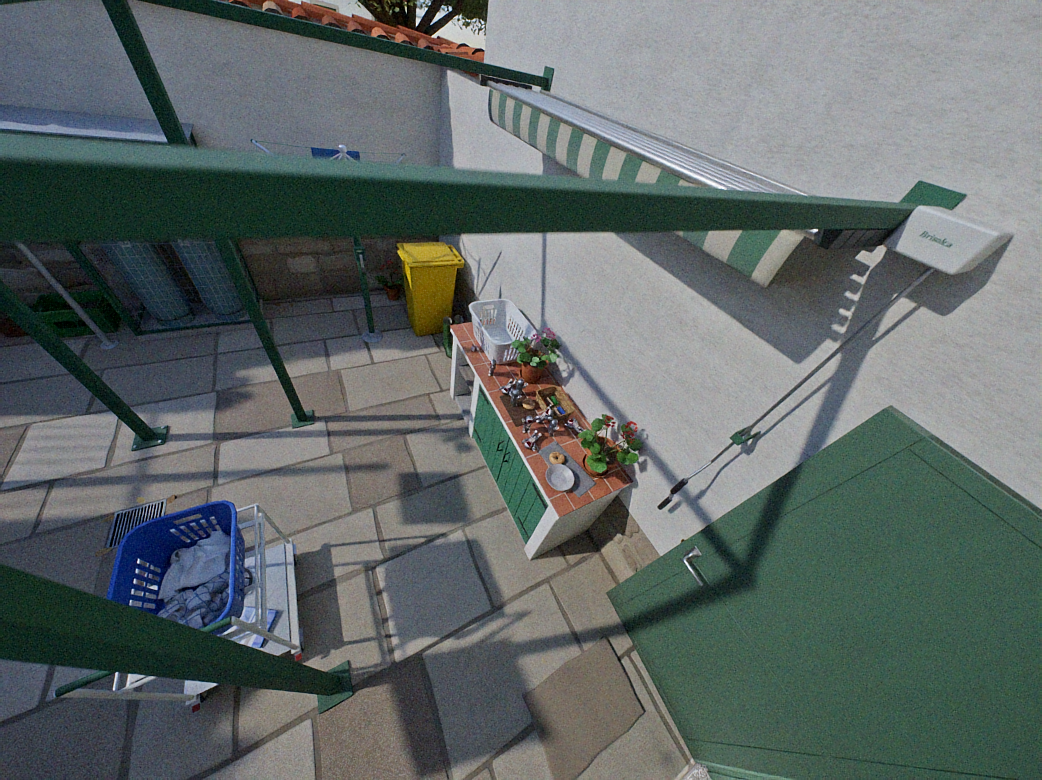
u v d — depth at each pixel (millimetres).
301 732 1631
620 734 1831
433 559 2269
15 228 186
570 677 1962
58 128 2094
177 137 1408
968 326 819
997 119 726
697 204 425
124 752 1497
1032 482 787
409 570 2197
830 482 1026
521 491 2229
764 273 853
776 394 1225
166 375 2871
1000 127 725
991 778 834
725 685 1534
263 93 2696
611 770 1738
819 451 1037
